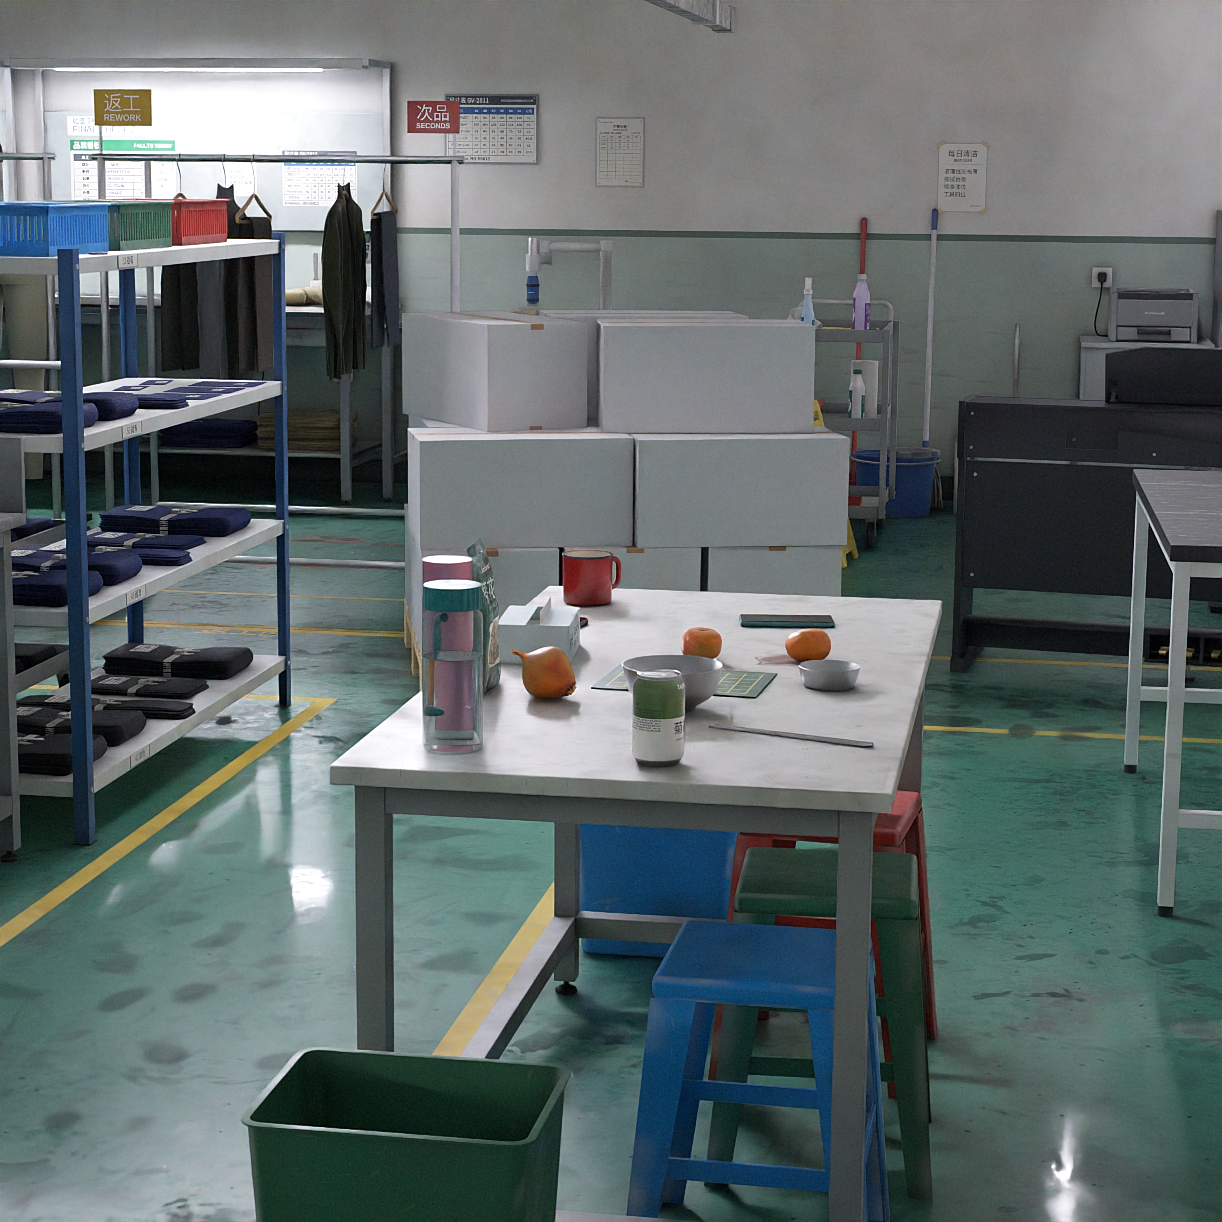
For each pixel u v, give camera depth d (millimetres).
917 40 11098
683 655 3522
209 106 11709
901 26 11100
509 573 6885
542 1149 2857
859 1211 3129
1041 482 7332
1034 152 11092
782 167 11296
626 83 11353
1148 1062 4220
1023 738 6620
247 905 5072
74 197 11865
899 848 4006
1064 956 4787
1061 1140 3877
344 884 5226
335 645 7832
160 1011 4432
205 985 4575
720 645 3801
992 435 7346
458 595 3147
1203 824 5002
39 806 5839
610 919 4500
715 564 6973
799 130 11254
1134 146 11014
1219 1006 4507
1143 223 11063
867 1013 3105
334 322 9271
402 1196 2792
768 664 3784
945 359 11315
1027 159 11103
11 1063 4170
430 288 11673
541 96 11430
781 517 6965
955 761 6362
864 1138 3143
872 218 11265
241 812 5800
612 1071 4156
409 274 11679
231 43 11639
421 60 11498
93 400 5691
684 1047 3268
